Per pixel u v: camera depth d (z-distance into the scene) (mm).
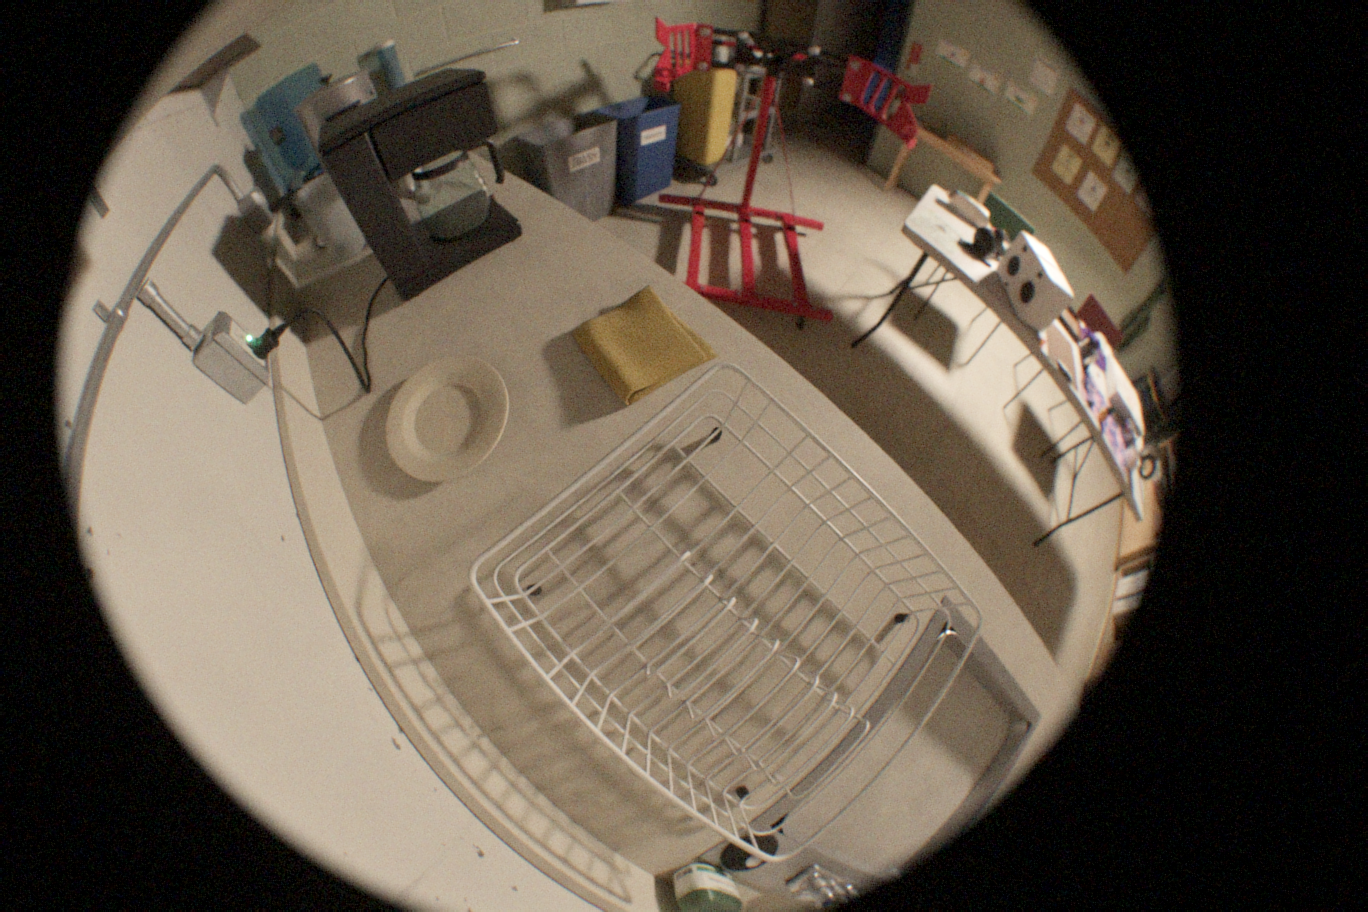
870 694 253
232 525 192
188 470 164
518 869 114
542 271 611
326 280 664
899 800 174
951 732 216
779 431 449
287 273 628
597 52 1495
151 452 123
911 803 162
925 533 359
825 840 167
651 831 202
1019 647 229
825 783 230
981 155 1608
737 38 1065
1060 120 753
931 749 211
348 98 574
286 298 564
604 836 199
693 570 354
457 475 416
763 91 1316
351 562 327
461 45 1072
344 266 682
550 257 629
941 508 1171
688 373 498
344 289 638
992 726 188
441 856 89
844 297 1779
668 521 401
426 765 183
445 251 593
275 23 440
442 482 430
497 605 356
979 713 214
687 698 297
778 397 474
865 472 412
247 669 111
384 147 372
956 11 879
